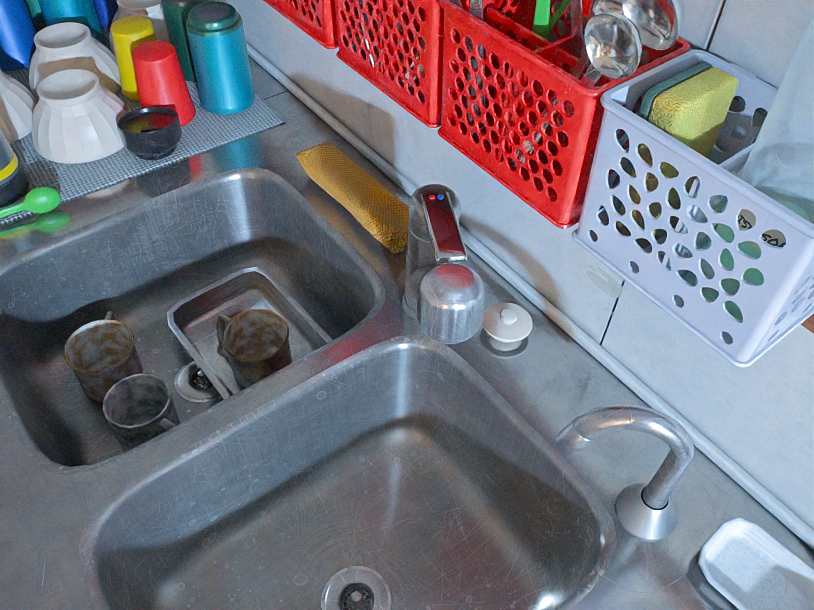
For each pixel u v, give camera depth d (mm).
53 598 629
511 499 845
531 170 595
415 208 745
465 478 905
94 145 1034
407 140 973
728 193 442
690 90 478
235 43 1058
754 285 460
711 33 542
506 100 578
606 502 707
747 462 713
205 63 1067
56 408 964
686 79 490
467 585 828
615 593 647
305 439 846
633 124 473
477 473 887
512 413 775
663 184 482
